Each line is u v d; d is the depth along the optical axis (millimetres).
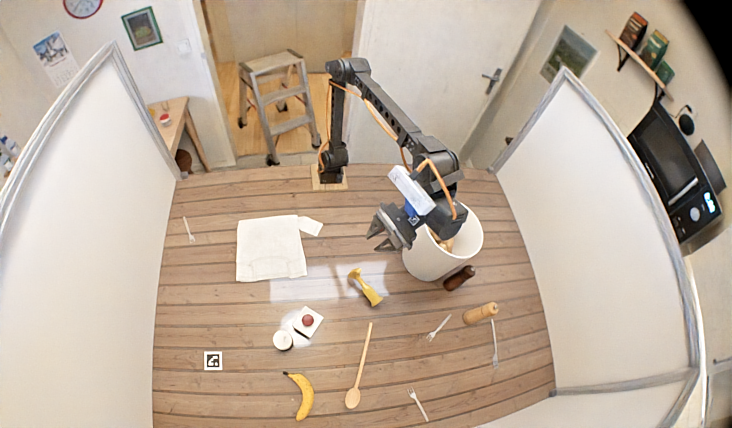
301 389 808
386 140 1871
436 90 1387
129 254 784
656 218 331
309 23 2124
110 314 659
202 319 923
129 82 661
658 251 333
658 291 331
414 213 485
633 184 408
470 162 2136
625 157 418
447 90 1365
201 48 1191
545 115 751
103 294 636
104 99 586
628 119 550
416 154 472
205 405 807
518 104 1372
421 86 1387
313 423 787
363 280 923
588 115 530
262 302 946
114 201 699
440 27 993
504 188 1135
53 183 443
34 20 630
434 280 968
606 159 505
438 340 881
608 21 367
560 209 783
